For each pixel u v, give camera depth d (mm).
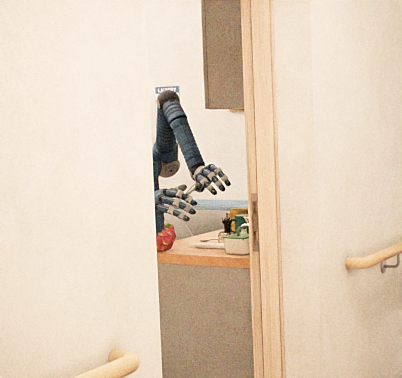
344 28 3033
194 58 6007
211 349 3319
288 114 2875
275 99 2893
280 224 2927
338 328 3012
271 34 2878
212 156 6001
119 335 1963
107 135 1920
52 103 1768
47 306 1760
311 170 2849
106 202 1919
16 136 1682
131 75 1992
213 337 3309
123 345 1976
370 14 3239
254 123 2954
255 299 3014
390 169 3434
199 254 3330
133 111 2000
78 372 1844
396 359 3512
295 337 2936
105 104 1913
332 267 2964
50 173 1765
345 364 3067
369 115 3240
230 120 5899
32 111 1719
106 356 1924
